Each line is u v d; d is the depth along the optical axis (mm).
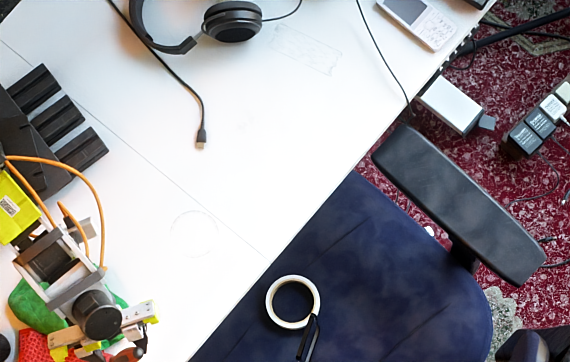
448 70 3208
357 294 2575
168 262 2344
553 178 3164
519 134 3099
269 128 2368
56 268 1987
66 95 2348
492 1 2383
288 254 2591
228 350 2572
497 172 3171
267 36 2390
